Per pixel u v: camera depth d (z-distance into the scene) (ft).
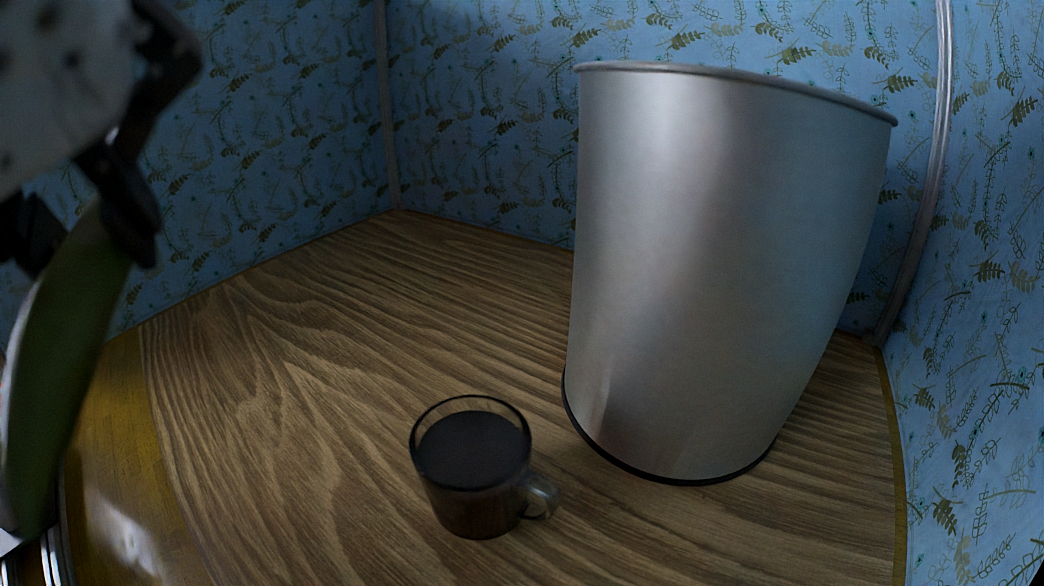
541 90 1.938
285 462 0.945
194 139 1.656
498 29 1.914
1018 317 0.270
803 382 0.710
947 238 0.725
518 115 2.095
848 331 1.343
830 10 0.886
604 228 0.784
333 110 2.397
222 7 1.465
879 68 0.850
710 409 0.728
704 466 0.819
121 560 0.451
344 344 1.490
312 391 1.236
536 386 1.271
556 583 0.660
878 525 0.525
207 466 0.868
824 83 1.060
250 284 1.976
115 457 0.773
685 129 0.547
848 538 0.543
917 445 0.621
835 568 0.485
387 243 2.425
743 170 0.511
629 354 0.809
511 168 2.283
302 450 0.996
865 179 0.452
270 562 0.641
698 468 0.826
